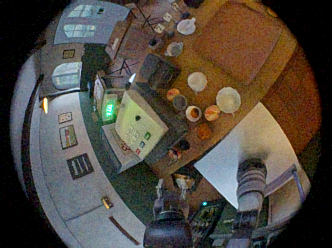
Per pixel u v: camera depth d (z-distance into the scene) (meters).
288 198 0.265
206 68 0.420
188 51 0.443
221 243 0.486
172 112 0.568
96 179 1.701
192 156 0.594
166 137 0.537
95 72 2.888
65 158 1.491
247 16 0.158
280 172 0.287
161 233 0.065
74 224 0.685
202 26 0.339
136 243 1.019
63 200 0.893
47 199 0.534
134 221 1.465
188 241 0.053
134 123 0.573
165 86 0.525
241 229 0.143
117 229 1.151
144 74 0.513
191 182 1.224
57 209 0.641
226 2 0.165
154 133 0.525
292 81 0.441
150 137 0.551
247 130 0.424
